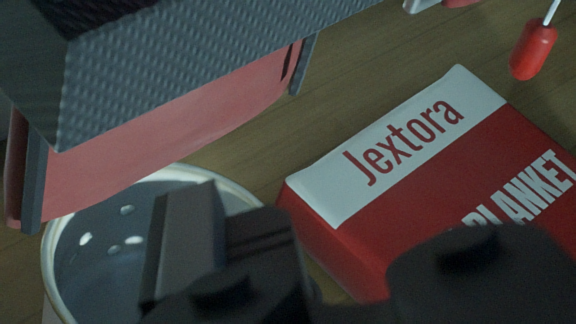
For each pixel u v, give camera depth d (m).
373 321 0.091
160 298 0.099
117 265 0.622
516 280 0.078
